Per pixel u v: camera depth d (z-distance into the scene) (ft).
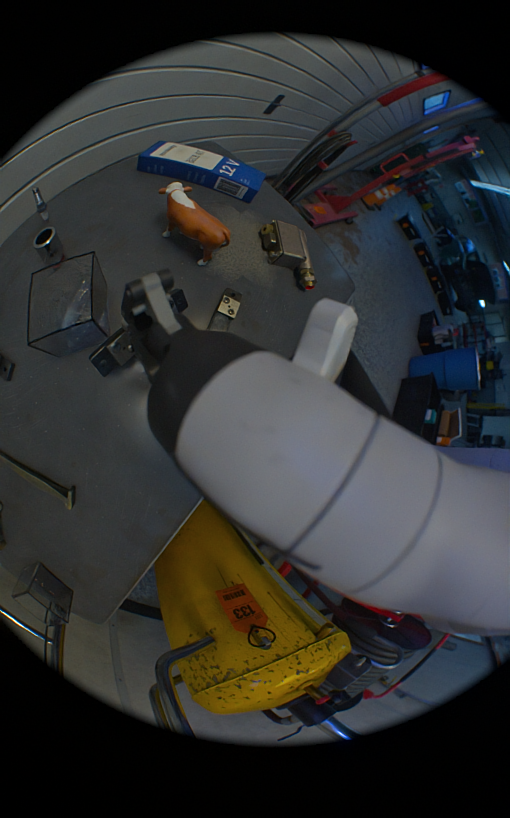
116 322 0.623
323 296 1.199
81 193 0.377
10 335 0.321
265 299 0.980
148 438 0.697
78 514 0.483
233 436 0.186
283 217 1.058
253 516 0.171
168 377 0.242
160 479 0.711
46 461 0.435
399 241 6.587
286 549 0.173
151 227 0.653
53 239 0.288
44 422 0.447
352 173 5.311
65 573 0.338
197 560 1.045
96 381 0.588
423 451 0.170
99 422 0.591
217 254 0.841
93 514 0.526
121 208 0.544
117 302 0.618
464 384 4.083
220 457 0.186
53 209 0.304
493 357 17.420
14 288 0.292
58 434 0.484
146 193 0.596
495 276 17.543
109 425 0.613
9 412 0.330
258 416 0.189
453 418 4.809
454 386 4.398
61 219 0.362
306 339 0.325
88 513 0.513
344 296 1.321
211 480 0.192
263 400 0.198
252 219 0.936
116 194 0.504
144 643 0.806
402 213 8.309
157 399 0.243
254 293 0.949
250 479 0.171
